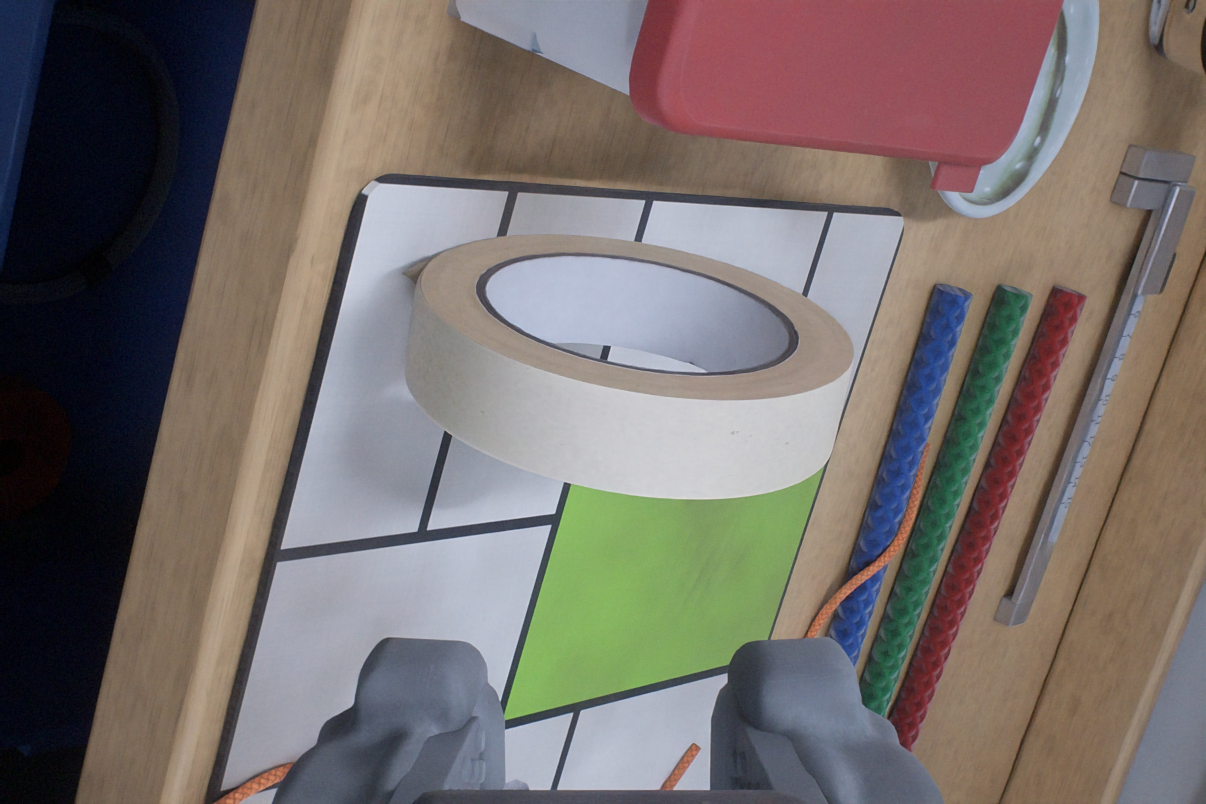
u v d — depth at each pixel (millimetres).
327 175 467
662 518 629
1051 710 944
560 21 444
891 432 726
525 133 513
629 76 427
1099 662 927
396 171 483
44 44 841
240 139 483
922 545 768
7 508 1145
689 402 431
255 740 522
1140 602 912
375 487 518
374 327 493
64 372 1169
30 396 1126
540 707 618
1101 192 784
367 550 525
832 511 720
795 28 447
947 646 812
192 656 503
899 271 688
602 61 438
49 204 1114
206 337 495
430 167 491
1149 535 908
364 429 506
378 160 477
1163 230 812
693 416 433
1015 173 685
